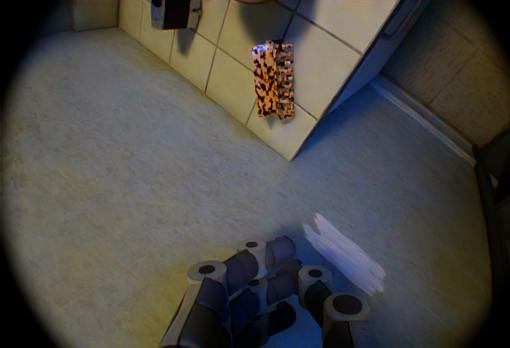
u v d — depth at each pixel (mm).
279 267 296
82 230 235
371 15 262
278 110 330
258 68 322
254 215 332
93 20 464
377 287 329
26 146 263
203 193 324
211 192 330
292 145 414
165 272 244
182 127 389
